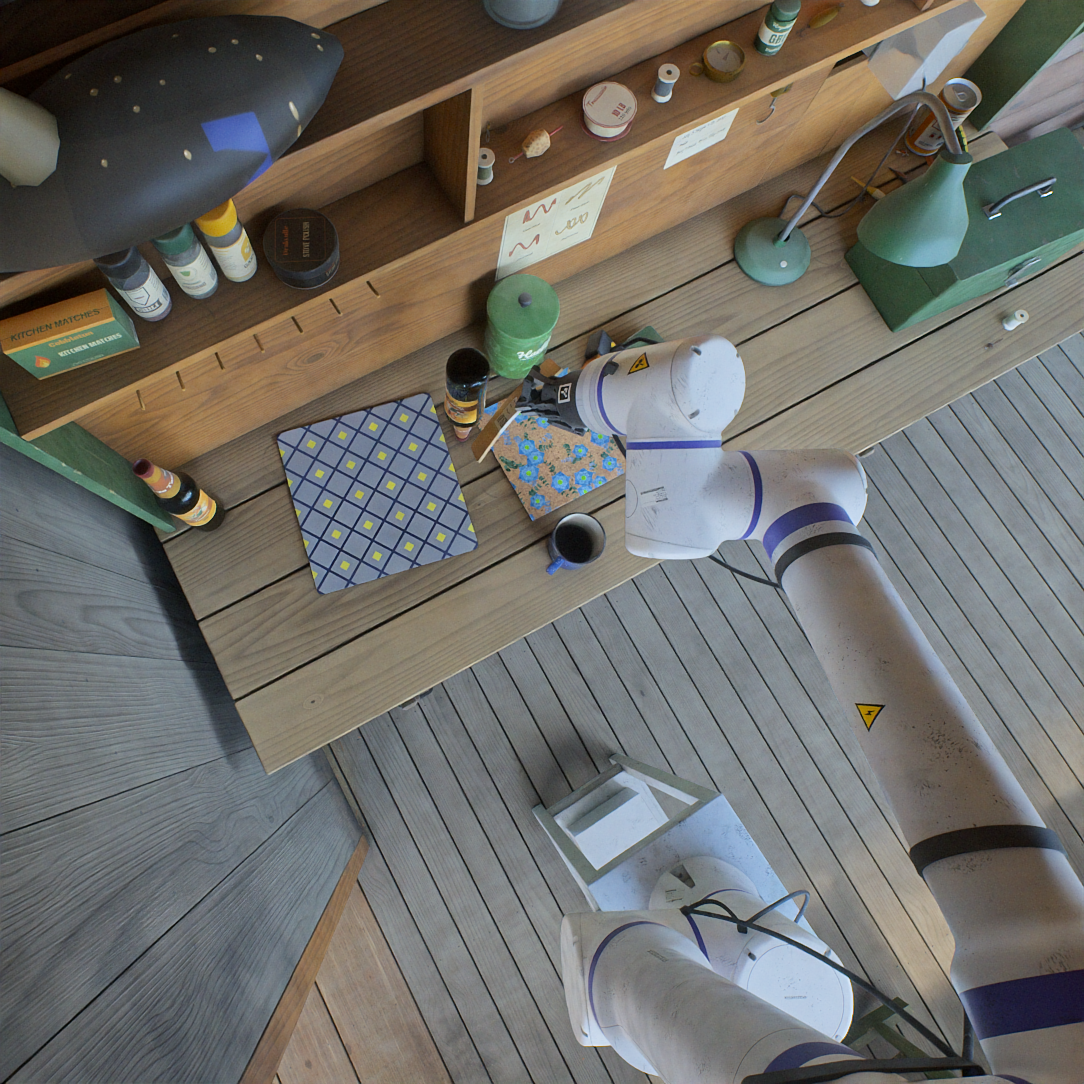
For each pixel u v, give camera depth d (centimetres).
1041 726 186.9
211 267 73.9
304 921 106.9
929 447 203.4
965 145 132.2
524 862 178.9
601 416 75.5
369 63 58.5
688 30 82.5
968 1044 44.7
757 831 180.6
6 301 69.1
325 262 73.4
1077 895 41.6
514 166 80.2
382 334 113.0
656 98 81.9
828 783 183.3
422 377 123.6
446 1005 171.7
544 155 80.5
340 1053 169.3
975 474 201.7
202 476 119.5
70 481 105.4
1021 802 45.7
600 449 120.4
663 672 189.3
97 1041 52.4
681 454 67.2
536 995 172.2
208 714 112.6
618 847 156.3
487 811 181.5
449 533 117.2
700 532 68.7
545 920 175.9
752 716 186.9
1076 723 186.9
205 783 97.1
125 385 74.2
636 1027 68.4
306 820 135.9
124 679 88.8
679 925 89.4
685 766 184.0
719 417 66.6
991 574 195.4
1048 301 127.2
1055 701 187.9
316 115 57.4
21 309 71.0
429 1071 168.6
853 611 57.6
